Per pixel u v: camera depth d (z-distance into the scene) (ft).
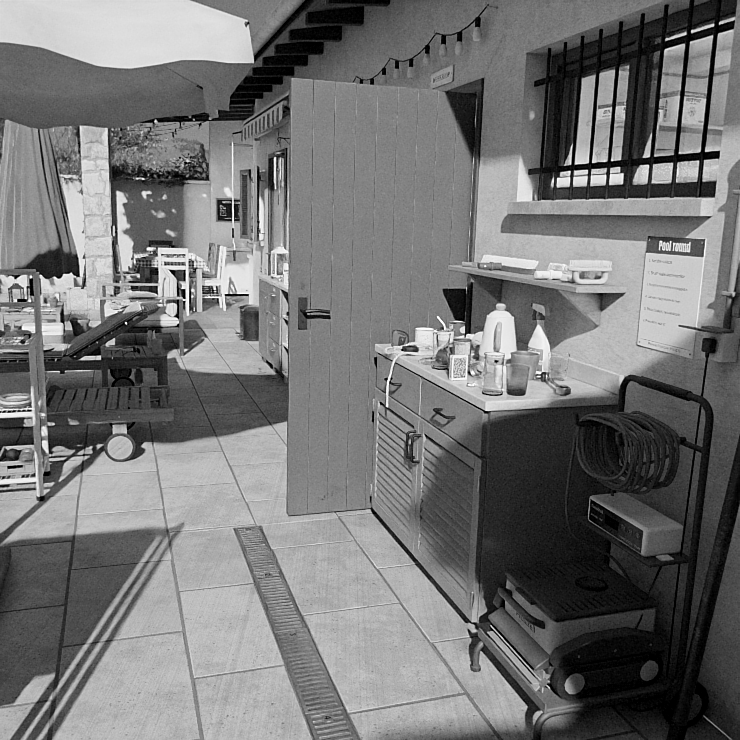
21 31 6.052
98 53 6.609
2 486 13.619
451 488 9.445
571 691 7.276
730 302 7.219
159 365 19.358
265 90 27.488
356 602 9.900
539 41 10.382
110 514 12.507
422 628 9.323
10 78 11.393
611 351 9.088
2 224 16.721
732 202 7.236
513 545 8.888
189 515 12.566
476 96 12.176
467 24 12.443
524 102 10.850
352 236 12.000
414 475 10.528
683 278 7.877
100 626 9.153
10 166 16.583
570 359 9.793
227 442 16.622
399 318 12.501
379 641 9.007
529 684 7.450
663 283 8.168
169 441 16.572
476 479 8.684
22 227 16.581
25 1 6.239
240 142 46.018
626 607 7.493
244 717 7.578
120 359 17.769
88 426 17.538
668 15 8.557
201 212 46.110
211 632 9.093
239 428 17.747
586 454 8.103
